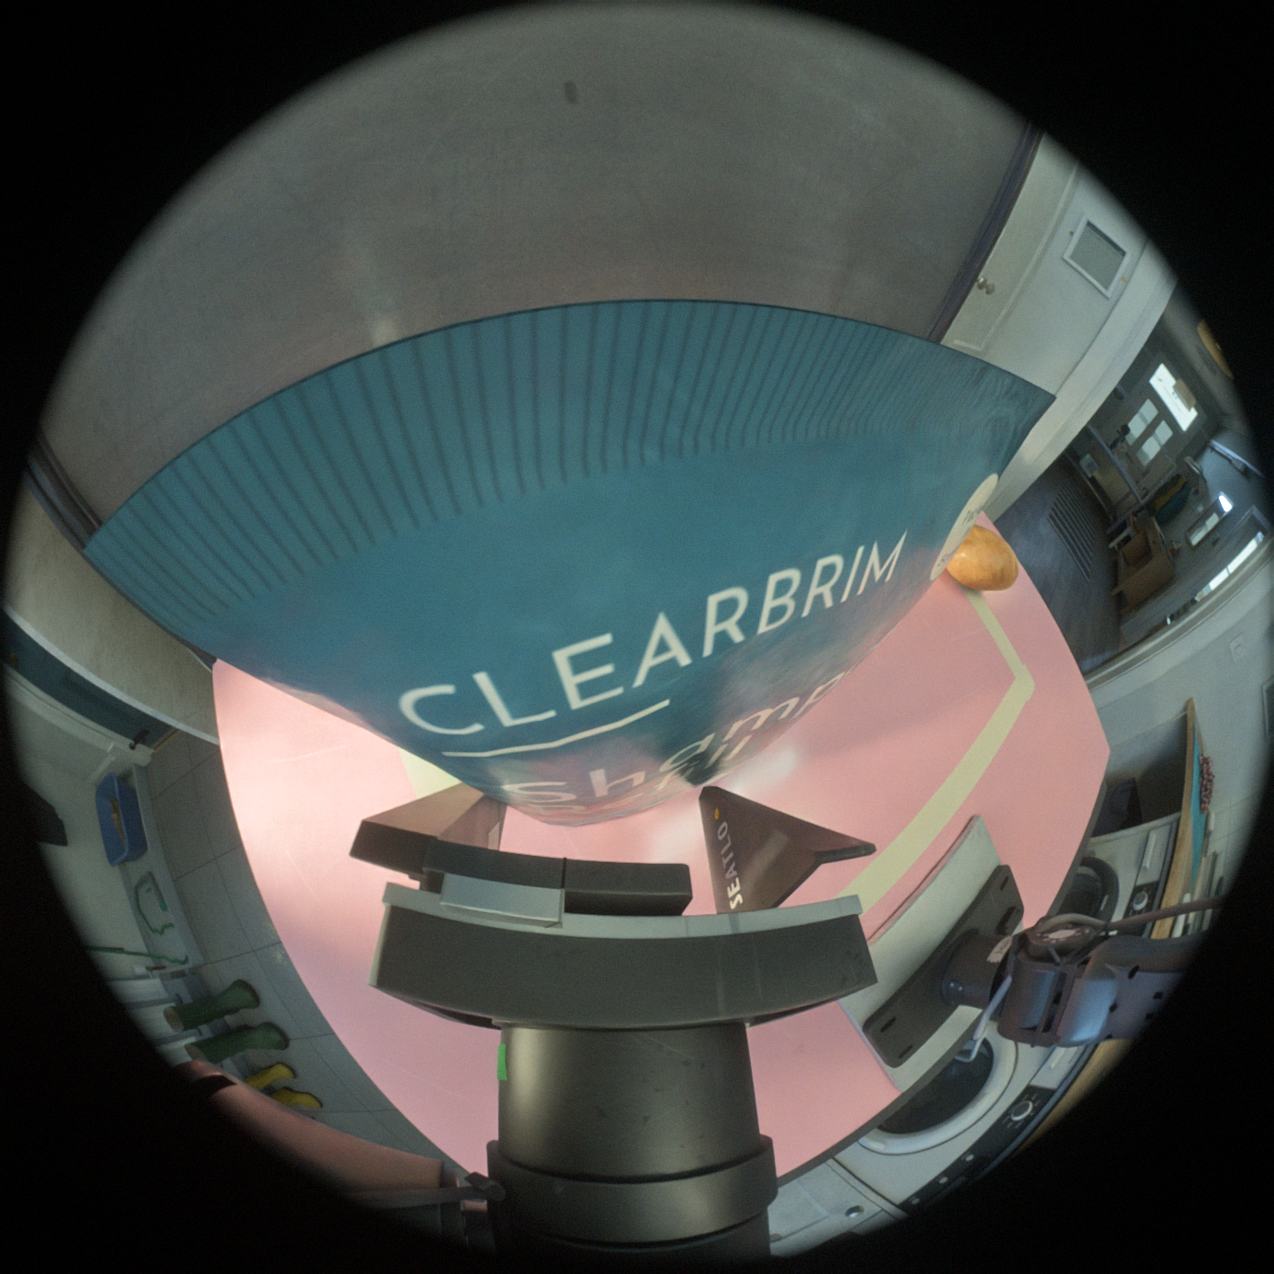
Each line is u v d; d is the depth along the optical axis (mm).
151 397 71
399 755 230
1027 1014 80
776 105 86
